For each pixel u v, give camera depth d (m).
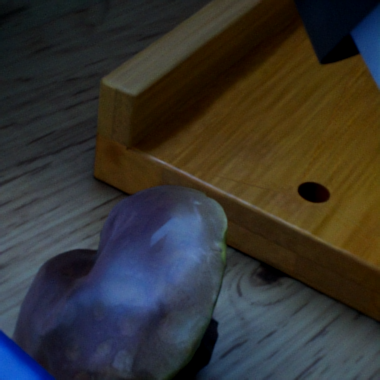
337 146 0.264
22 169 0.265
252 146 0.259
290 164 0.254
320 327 0.231
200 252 0.181
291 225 0.235
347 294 0.235
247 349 0.223
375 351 0.227
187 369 0.201
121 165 0.256
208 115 0.268
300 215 0.238
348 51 0.060
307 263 0.237
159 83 0.250
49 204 0.254
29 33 0.322
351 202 0.245
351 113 0.278
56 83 0.300
